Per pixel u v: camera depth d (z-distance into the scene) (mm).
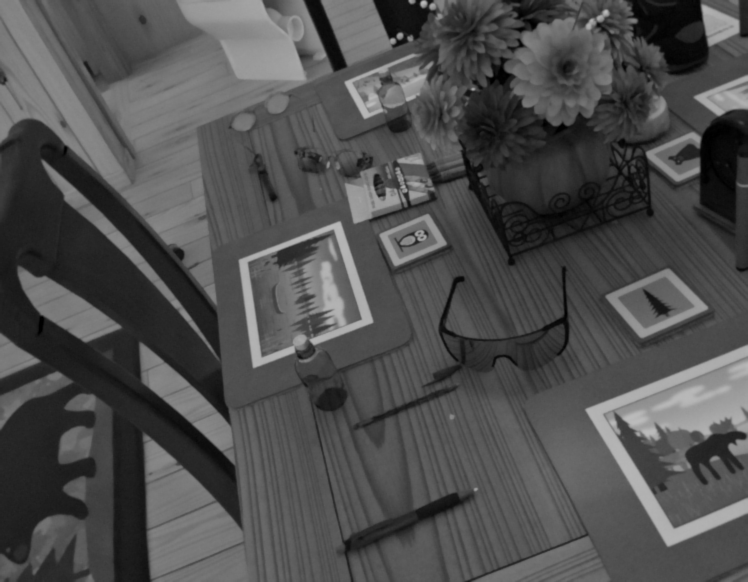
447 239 957
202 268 2427
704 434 666
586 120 868
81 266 929
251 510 757
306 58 3349
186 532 1703
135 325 965
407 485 725
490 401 767
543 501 672
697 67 1083
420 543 678
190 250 2522
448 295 896
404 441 763
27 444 2053
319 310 937
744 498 613
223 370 910
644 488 647
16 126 988
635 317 779
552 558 632
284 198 1156
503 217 946
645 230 878
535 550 642
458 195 1032
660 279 806
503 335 826
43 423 2096
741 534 593
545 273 875
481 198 955
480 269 913
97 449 1960
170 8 3835
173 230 2644
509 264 898
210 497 1754
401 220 1029
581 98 740
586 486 664
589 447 691
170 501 1780
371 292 933
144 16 3824
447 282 913
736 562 578
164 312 1075
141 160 3106
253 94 3245
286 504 750
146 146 3186
